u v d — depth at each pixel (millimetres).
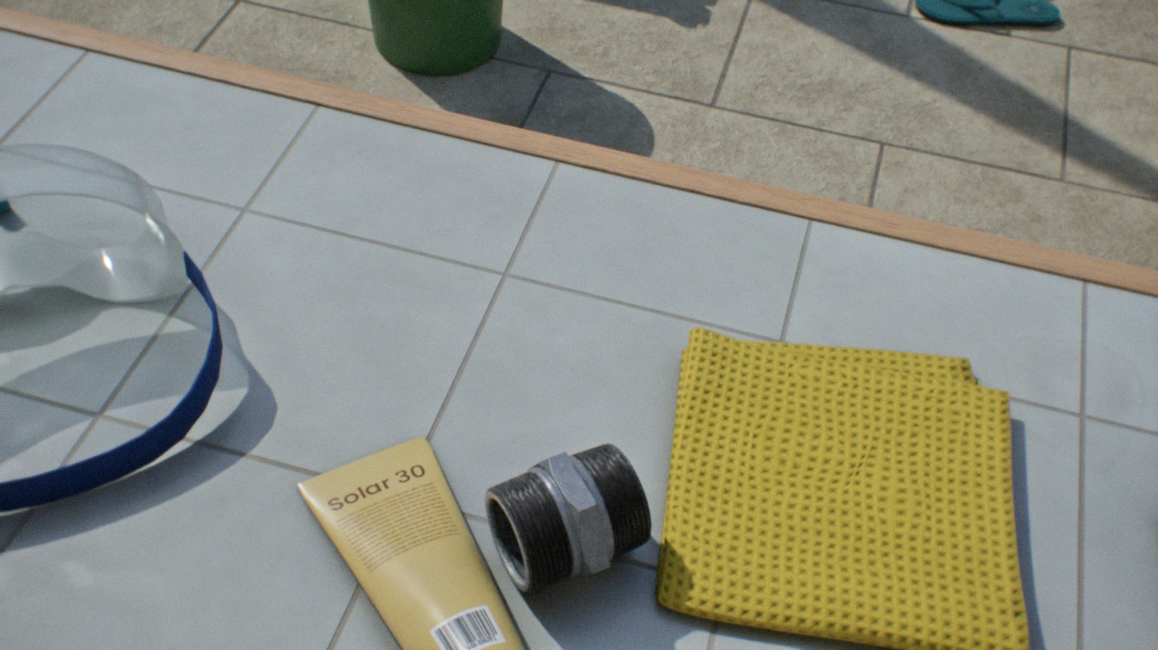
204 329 631
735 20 2390
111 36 785
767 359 622
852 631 526
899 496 572
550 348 635
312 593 534
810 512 563
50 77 757
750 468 577
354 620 527
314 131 739
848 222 709
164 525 553
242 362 618
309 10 2331
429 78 2216
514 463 586
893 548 553
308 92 760
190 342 624
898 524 561
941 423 602
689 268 680
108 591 530
